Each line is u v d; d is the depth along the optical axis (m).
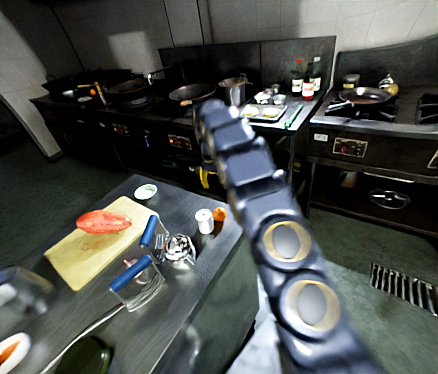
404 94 1.506
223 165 0.276
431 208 1.591
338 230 1.813
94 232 0.844
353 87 1.603
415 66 1.521
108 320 0.632
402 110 1.351
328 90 1.902
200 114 0.391
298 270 0.215
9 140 4.575
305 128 2.201
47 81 3.229
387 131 1.206
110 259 0.784
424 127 1.159
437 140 1.142
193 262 0.735
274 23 1.827
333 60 1.759
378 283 1.550
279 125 1.412
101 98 2.390
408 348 1.233
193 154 1.929
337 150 1.431
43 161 3.610
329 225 1.863
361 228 1.793
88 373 0.499
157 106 2.268
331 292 0.203
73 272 0.758
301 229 0.227
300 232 0.224
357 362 0.190
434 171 1.222
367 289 1.442
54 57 3.236
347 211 1.694
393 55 1.536
